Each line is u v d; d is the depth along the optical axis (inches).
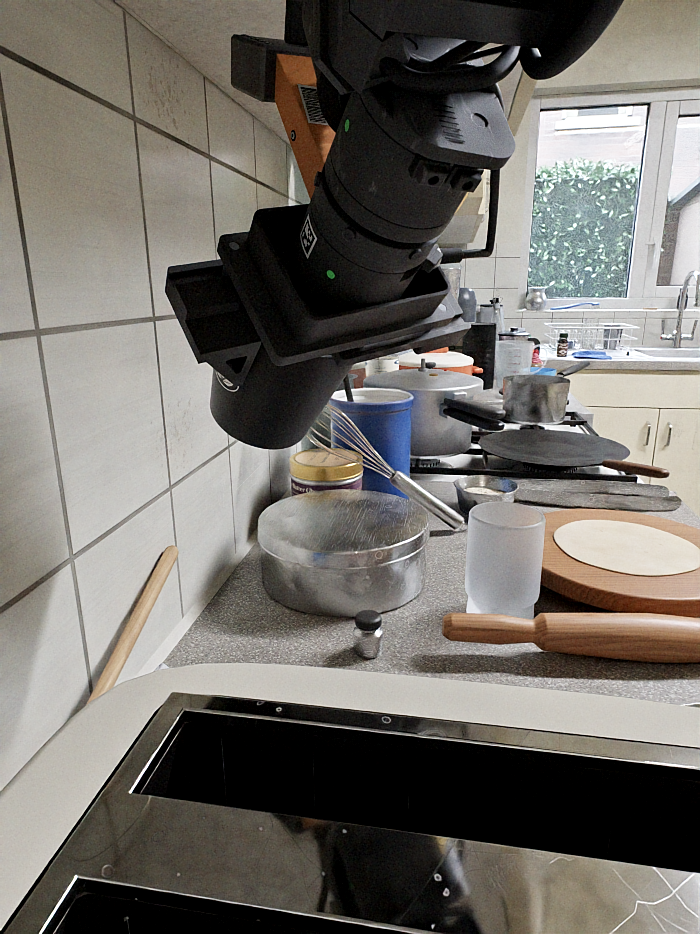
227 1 17.09
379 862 5.42
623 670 20.36
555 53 7.04
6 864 5.48
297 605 24.01
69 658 16.29
